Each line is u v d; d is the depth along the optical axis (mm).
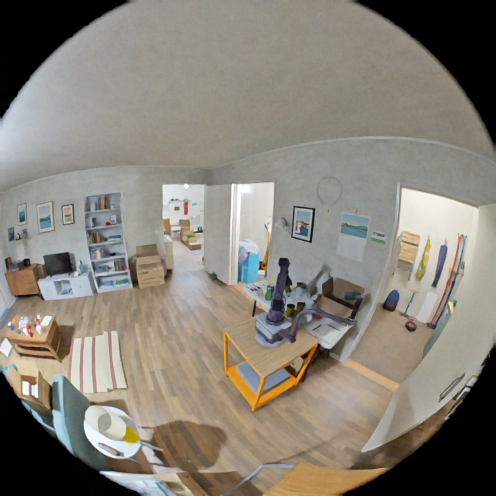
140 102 747
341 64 353
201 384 1292
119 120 908
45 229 1758
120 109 748
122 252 2950
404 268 2183
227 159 2812
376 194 1149
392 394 758
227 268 3417
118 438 264
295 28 203
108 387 865
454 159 384
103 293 2561
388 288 2475
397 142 834
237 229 3252
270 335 1011
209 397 1147
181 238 6629
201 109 1017
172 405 977
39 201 1535
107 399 756
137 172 2772
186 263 4520
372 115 700
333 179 1491
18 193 1026
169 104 872
